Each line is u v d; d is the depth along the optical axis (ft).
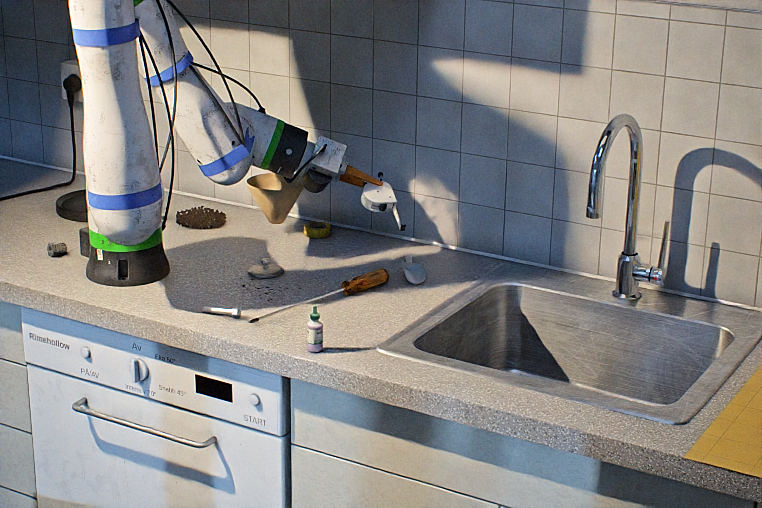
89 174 7.870
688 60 8.150
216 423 8.205
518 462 7.249
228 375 8.032
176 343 8.056
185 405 8.271
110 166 7.781
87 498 8.960
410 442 7.568
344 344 7.807
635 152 8.203
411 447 7.574
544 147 8.776
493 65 8.796
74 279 8.703
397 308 8.320
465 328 8.419
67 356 8.665
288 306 8.328
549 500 7.218
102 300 8.379
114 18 7.555
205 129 8.457
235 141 8.555
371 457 7.734
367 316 8.197
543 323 8.685
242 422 8.079
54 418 8.906
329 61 9.405
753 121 8.056
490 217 9.113
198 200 10.251
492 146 8.960
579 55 8.485
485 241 9.182
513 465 7.270
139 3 8.130
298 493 8.082
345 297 8.476
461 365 7.542
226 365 8.020
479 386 7.314
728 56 8.024
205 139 8.480
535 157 8.827
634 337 8.397
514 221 9.031
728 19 7.965
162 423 8.430
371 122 9.372
